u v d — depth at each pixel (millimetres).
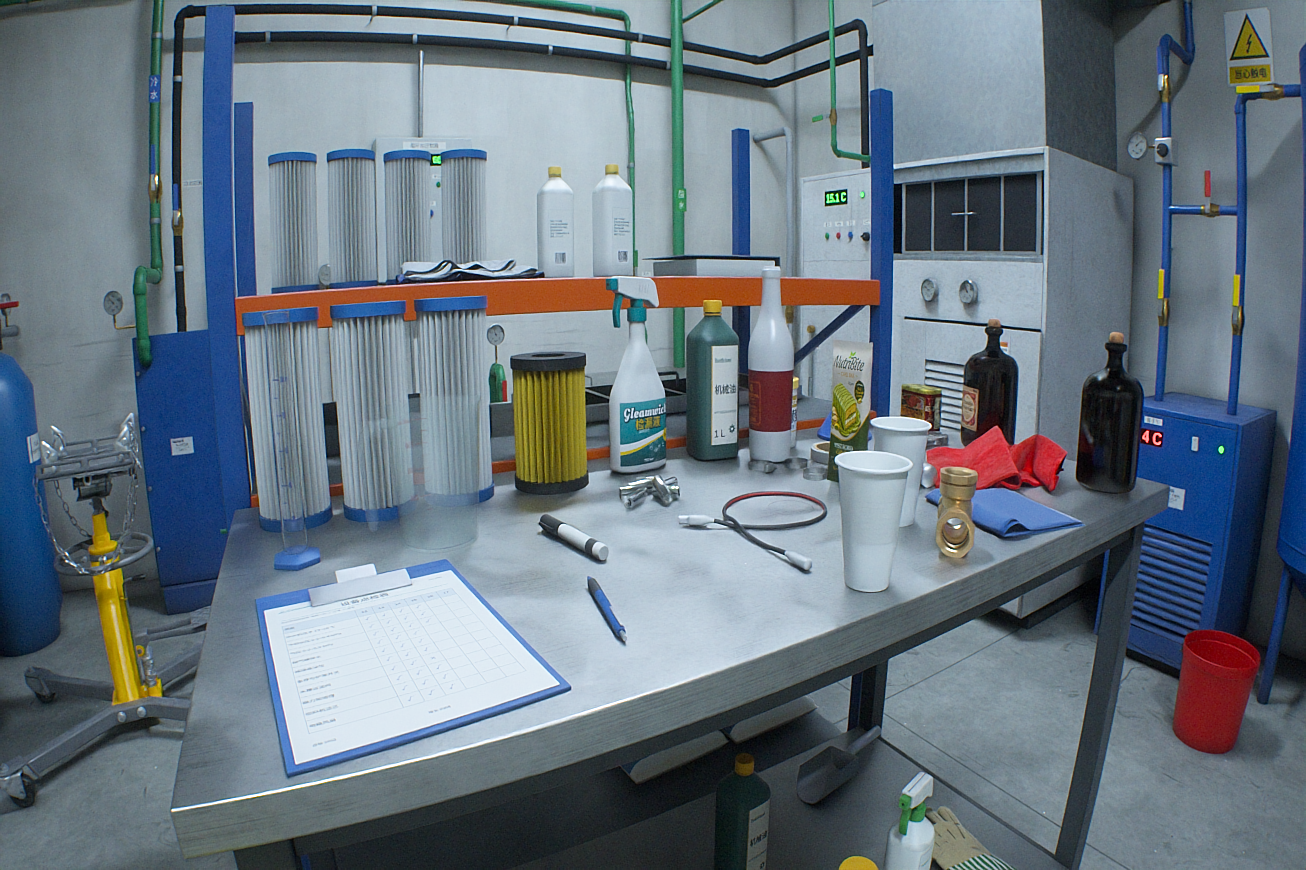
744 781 1168
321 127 3147
